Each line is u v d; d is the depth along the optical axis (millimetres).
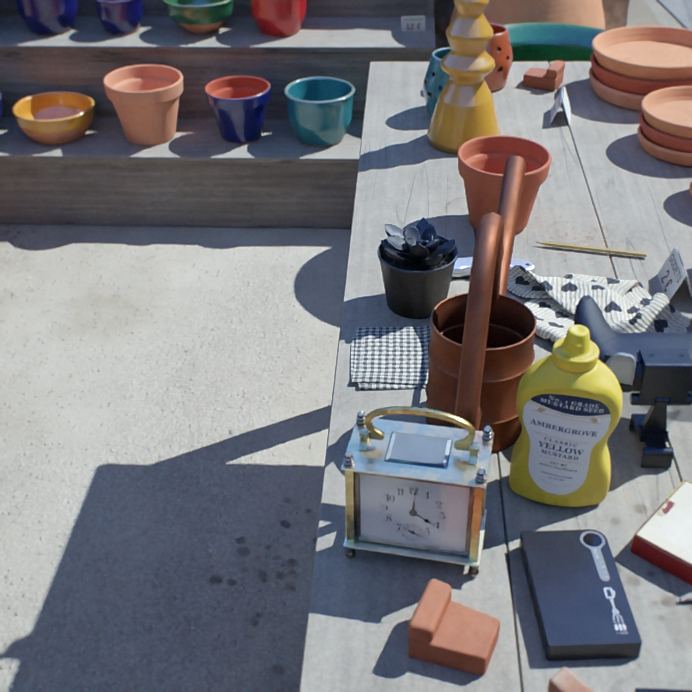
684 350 989
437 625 817
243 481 2195
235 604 1913
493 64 1610
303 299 2806
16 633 1869
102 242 3098
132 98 2961
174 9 3132
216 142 3107
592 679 814
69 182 3105
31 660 1819
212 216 3143
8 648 1842
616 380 916
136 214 3155
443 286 1232
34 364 2573
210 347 2626
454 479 842
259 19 3145
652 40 1909
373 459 864
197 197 3108
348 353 1196
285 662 1802
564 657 826
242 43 3137
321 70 3151
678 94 1692
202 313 2761
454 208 1499
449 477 844
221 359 2579
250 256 3016
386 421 906
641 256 1365
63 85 3231
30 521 2107
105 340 2656
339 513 975
